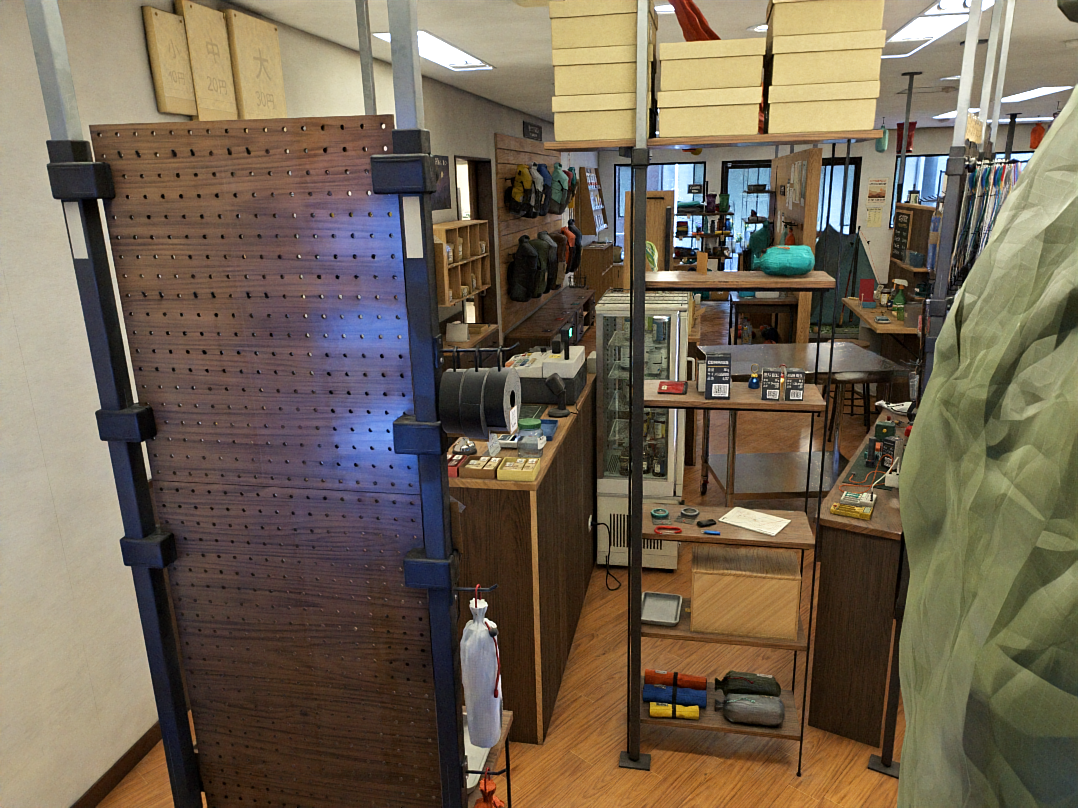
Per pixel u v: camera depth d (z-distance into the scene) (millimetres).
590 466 3600
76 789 2357
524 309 8009
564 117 2058
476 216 6745
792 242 7192
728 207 10883
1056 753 145
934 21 4058
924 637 220
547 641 2647
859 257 7240
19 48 2084
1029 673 153
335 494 1060
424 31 3558
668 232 4818
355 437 1030
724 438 5683
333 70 3810
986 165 2141
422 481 1002
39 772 2222
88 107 2316
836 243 8089
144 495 1111
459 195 9568
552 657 2755
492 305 6968
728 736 2655
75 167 965
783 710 2477
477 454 2641
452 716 1096
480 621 1056
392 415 1011
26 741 2175
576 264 9770
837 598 2532
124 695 2539
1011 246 216
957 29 3894
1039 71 5681
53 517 2234
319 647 1137
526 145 7867
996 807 166
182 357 1046
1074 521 154
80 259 1007
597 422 3601
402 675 1123
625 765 2524
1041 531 161
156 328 1042
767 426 5934
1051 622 148
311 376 1018
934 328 2101
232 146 952
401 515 1050
